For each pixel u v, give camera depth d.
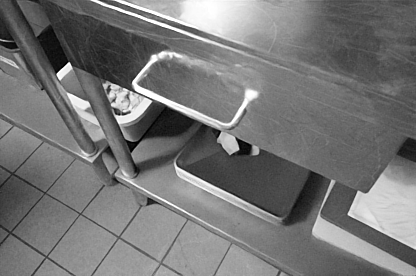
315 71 0.319
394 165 0.990
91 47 0.515
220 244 1.140
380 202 0.933
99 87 0.744
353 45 0.330
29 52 0.754
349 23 0.347
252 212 0.932
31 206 1.244
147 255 1.131
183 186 1.014
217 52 0.366
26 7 1.245
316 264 0.880
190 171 0.995
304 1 0.369
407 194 0.941
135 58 0.478
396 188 0.952
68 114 0.927
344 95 0.322
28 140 1.401
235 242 0.940
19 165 1.339
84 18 0.469
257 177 0.977
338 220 0.912
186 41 0.378
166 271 1.101
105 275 1.103
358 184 0.433
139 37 0.439
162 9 0.373
